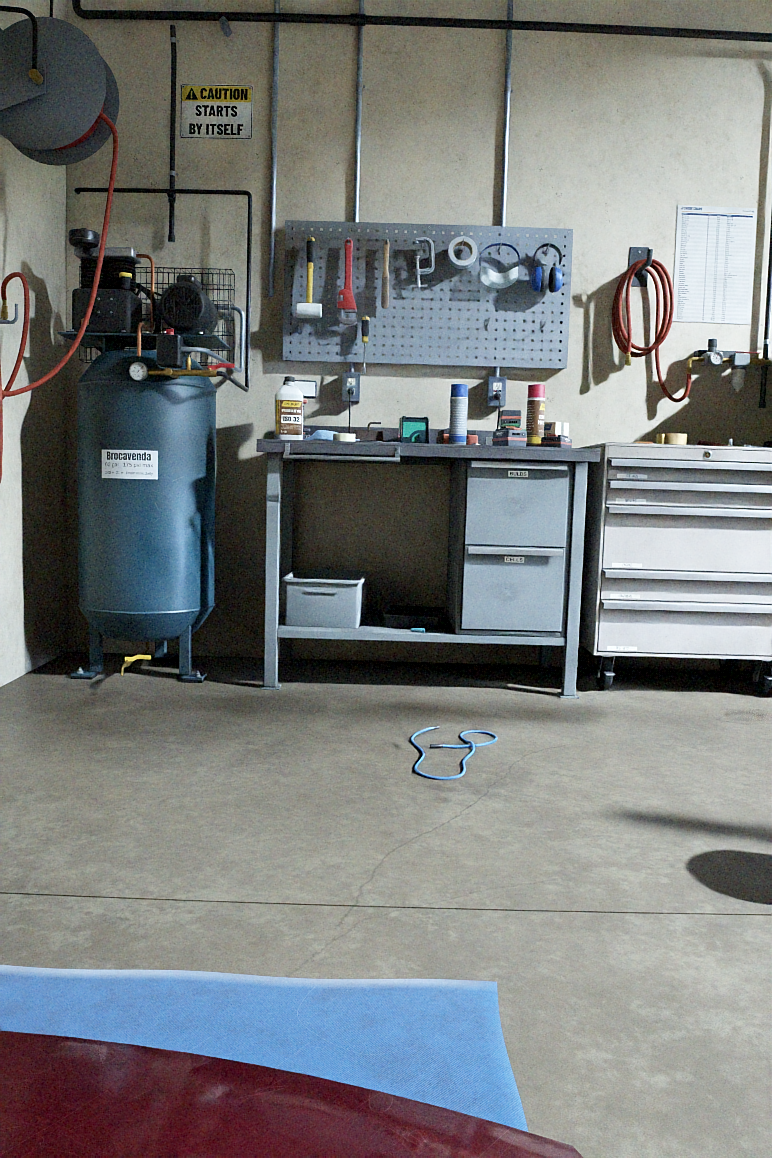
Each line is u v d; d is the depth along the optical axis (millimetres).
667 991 1302
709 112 3484
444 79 3475
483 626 3134
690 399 3611
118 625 3146
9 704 2842
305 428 3597
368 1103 964
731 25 3445
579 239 3542
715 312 3568
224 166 3516
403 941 1432
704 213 3525
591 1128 1012
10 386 2927
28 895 1545
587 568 3343
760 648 3198
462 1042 1167
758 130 3490
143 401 3031
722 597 3178
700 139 3496
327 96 3484
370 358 3552
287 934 1444
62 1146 822
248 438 3636
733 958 1399
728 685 3442
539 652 3730
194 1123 883
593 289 3564
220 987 1280
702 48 3456
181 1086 947
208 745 2472
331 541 3682
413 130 3497
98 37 3461
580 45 3458
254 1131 883
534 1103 1053
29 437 3266
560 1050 1157
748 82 3470
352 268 3513
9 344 3062
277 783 2176
